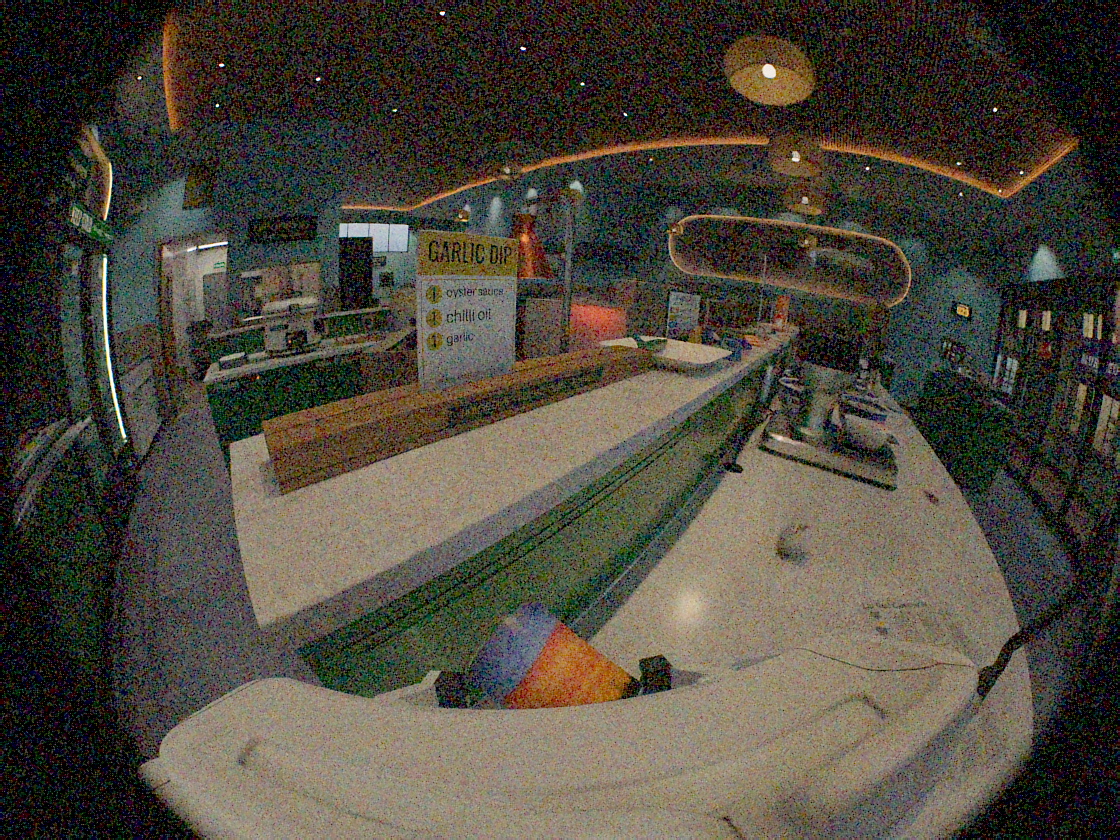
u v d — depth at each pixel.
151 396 1.781
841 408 0.874
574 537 0.274
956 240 3.017
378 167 4.870
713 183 5.472
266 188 2.501
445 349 0.267
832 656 0.070
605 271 7.547
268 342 1.387
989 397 1.692
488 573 0.200
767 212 5.096
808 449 0.672
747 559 0.413
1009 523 1.292
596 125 3.814
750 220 5.375
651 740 0.056
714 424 0.555
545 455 0.242
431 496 0.184
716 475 0.631
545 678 0.101
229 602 0.841
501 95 2.962
